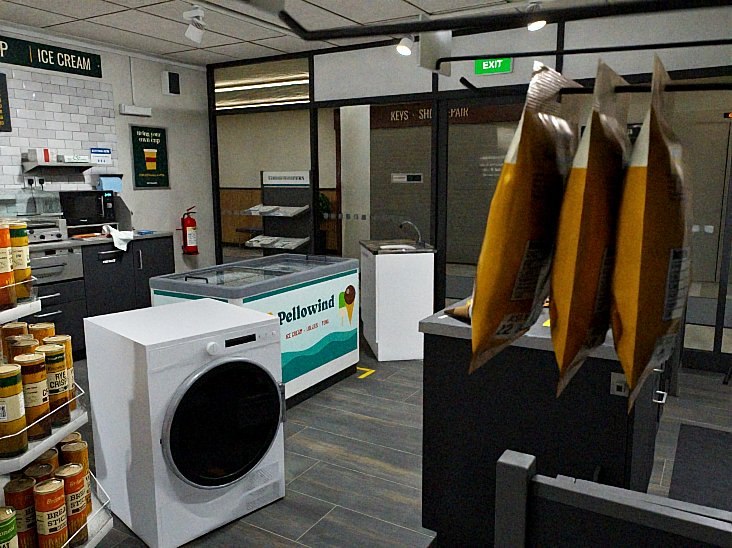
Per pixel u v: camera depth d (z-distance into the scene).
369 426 3.455
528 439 2.024
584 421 1.918
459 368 2.118
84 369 4.516
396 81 5.369
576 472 1.955
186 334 2.290
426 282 4.611
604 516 0.876
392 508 2.607
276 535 2.418
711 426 3.446
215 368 2.309
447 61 0.518
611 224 0.418
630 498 0.873
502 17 0.247
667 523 0.832
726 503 2.642
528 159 0.427
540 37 4.687
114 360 2.369
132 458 2.355
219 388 2.333
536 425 2.002
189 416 2.253
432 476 2.240
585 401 1.907
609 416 1.875
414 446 3.198
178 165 6.255
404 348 4.669
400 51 4.647
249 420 2.453
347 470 2.942
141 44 5.487
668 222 0.390
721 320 4.315
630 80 4.391
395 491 2.746
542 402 1.980
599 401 1.884
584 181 0.406
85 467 1.936
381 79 5.443
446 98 5.131
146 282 5.168
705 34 4.137
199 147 6.485
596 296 0.426
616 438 1.874
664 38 4.263
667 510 0.843
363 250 5.139
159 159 6.025
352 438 3.300
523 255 0.448
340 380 4.213
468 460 2.152
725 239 4.230
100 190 5.046
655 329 0.399
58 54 5.046
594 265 0.419
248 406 2.441
